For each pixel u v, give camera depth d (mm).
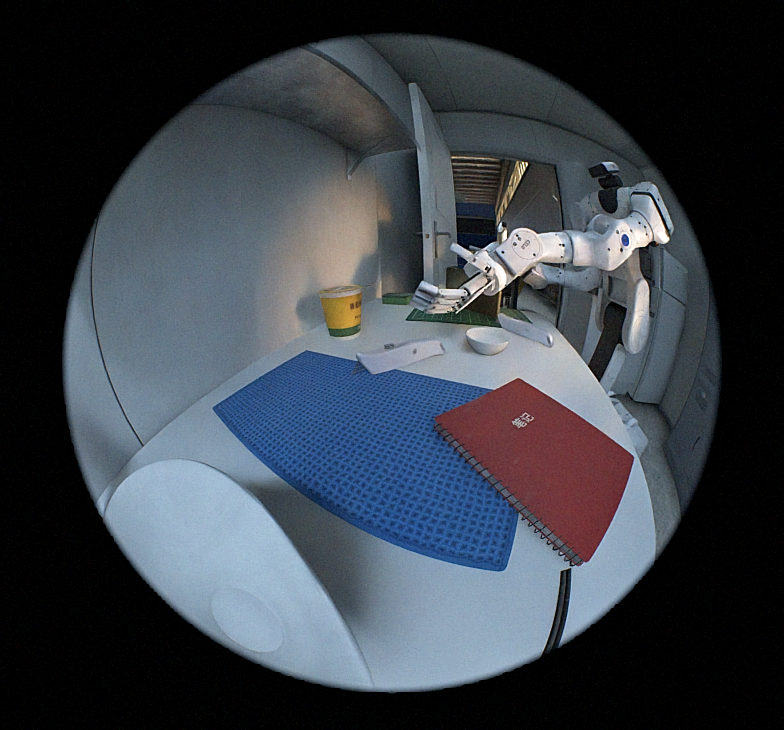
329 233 538
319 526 126
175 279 195
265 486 153
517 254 368
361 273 743
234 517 69
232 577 56
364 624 55
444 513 133
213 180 178
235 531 68
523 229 341
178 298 210
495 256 407
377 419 236
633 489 81
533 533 101
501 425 195
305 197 411
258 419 233
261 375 340
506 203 13868
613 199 240
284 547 52
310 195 423
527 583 64
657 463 440
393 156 768
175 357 222
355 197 601
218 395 283
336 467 177
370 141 433
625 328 388
